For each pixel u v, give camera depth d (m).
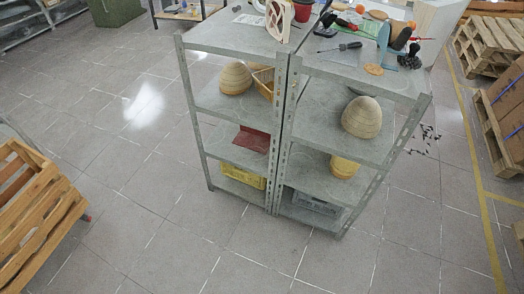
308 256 1.383
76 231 1.498
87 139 2.036
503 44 2.267
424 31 1.986
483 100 2.064
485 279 1.198
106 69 2.778
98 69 2.798
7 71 3.046
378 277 1.269
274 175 1.235
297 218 1.444
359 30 0.905
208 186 1.647
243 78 1.134
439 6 1.821
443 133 1.955
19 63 3.184
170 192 1.683
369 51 0.821
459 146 1.853
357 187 1.193
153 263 1.378
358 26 0.960
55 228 1.350
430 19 1.891
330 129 1.011
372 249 1.378
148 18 3.773
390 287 1.226
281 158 1.120
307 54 0.797
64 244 1.436
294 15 0.946
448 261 1.279
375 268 1.304
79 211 1.412
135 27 3.561
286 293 1.259
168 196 1.664
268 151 1.355
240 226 1.519
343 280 1.280
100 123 2.158
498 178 1.630
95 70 2.790
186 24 3.463
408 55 0.743
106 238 1.473
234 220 1.545
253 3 1.022
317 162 1.298
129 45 3.147
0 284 1.024
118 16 3.521
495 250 1.295
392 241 1.396
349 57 0.784
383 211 1.529
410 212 1.508
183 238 1.477
